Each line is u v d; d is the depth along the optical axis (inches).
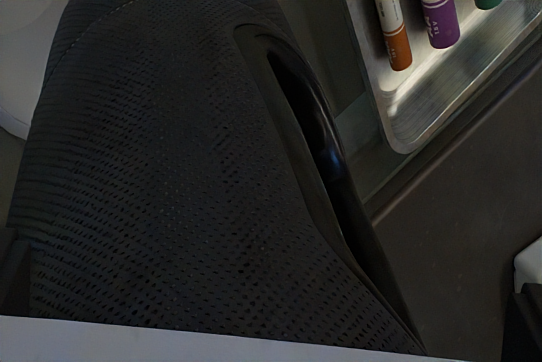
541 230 28.34
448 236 26.78
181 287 8.48
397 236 25.97
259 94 10.96
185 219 9.12
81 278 8.99
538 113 27.27
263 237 8.97
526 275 27.51
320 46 29.64
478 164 26.69
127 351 4.99
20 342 4.99
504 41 25.04
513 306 7.82
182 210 9.22
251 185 9.53
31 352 4.91
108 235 9.26
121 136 10.38
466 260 27.28
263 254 8.79
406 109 24.76
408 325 11.06
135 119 10.55
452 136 26.33
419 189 25.96
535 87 27.00
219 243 8.85
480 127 26.43
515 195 27.57
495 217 27.41
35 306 9.18
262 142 10.17
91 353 4.95
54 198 10.26
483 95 26.82
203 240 8.89
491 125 26.59
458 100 24.62
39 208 10.37
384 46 24.32
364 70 23.25
